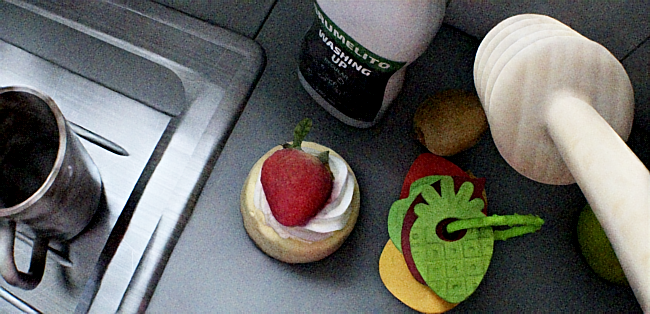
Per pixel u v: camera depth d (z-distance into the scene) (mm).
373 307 348
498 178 396
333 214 314
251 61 389
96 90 369
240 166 365
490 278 368
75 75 370
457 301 316
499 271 371
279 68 395
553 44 59
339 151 381
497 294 365
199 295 332
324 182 307
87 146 354
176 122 367
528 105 61
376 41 281
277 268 346
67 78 368
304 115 386
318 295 345
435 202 344
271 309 337
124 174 353
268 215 306
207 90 377
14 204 323
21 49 369
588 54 58
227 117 371
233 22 402
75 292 320
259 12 409
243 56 391
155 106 370
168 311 324
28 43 368
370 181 377
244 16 406
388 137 391
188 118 368
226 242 346
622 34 353
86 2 385
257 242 340
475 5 400
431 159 379
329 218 311
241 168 365
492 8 395
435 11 261
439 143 361
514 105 62
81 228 325
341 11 280
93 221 338
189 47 386
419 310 335
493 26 413
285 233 311
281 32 406
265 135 376
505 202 390
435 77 416
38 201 248
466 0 399
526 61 60
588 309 372
